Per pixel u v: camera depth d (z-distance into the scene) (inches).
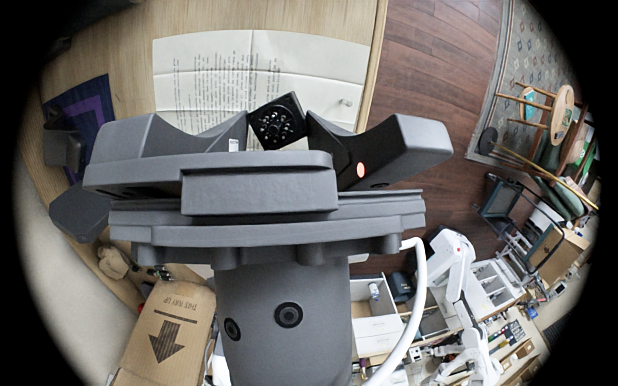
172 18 4.58
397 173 2.22
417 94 37.26
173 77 5.94
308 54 5.96
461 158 46.61
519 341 46.65
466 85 34.81
